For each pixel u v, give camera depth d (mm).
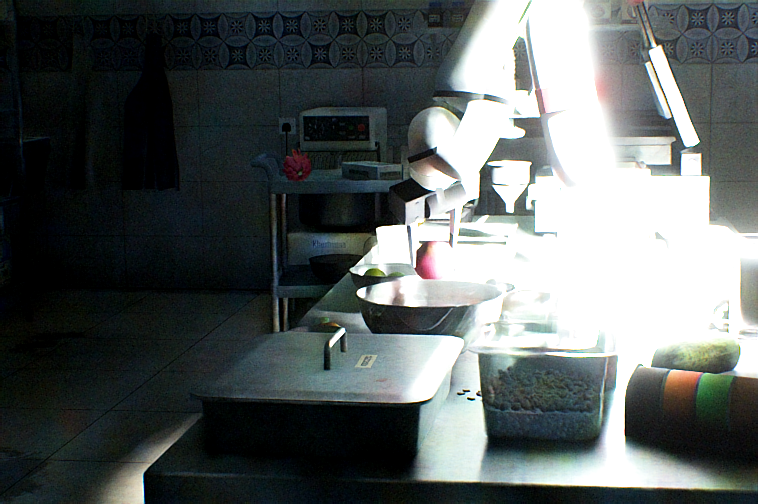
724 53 6767
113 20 7187
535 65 1824
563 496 1308
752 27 6728
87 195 7361
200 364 5614
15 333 6289
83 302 7042
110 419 4796
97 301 7065
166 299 7092
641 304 2204
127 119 7135
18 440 4553
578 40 1810
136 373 5474
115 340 6105
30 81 7305
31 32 7261
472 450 1422
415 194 2024
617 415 1547
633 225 2912
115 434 4607
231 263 7306
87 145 7167
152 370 5522
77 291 7368
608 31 6831
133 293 7282
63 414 4871
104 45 7215
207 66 7153
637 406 1463
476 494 1320
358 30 7010
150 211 7325
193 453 1426
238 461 1396
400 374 1467
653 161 6234
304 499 1346
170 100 7066
